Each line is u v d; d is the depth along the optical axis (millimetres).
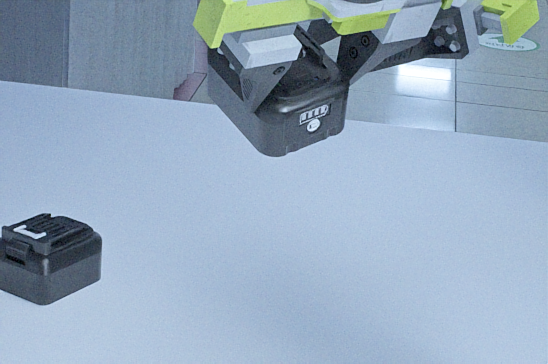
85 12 3172
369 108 4490
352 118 4370
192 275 1204
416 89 4754
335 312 1155
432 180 1491
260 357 1067
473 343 1120
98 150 1497
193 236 1288
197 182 1427
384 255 1281
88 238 1155
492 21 878
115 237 1271
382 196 1431
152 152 1505
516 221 1393
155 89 4062
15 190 1364
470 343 1119
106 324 1100
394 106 4535
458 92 4761
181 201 1372
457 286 1227
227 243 1279
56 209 1325
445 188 1470
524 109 4632
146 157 1488
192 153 1513
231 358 1062
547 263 1294
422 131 1657
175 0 4181
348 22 774
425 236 1335
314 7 782
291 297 1177
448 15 870
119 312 1122
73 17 3170
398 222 1364
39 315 1105
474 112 4545
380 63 880
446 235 1341
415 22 832
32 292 1121
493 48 5410
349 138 1608
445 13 873
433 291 1212
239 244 1279
